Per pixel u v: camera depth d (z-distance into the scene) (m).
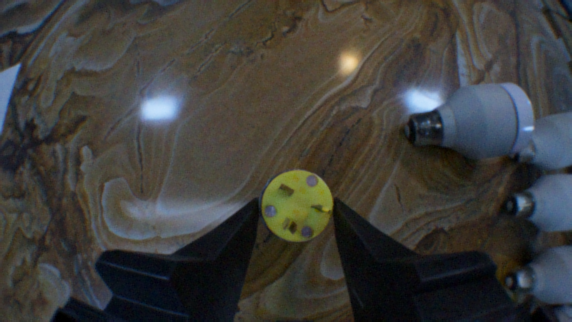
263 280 0.150
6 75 0.175
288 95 0.173
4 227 0.142
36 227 0.146
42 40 0.185
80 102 0.169
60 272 0.140
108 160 0.160
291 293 0.148
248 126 0.168
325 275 0.151
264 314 0.145
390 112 0.173
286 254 0.153
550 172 0.171
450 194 0.163
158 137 0.165
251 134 0.167
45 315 0.129
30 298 0.131
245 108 0.170
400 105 0.175
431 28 0.194
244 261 0.100
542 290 0.114
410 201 0.161
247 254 0.104
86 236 0.149
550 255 0.122
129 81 0.173
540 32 0.219
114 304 0.051
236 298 0.090
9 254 0.137
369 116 0.172
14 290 0.130
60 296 0.136
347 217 0.098
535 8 0.234
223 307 0.076
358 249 0.083
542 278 0.116
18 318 0.124
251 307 0.146
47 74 0.175
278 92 0.173
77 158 0.160
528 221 0.160
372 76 0.178
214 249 0.076
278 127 0.168
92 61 0.177
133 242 0.150
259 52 0.179
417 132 0.149
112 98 0.170
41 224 0.147
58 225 0.148
